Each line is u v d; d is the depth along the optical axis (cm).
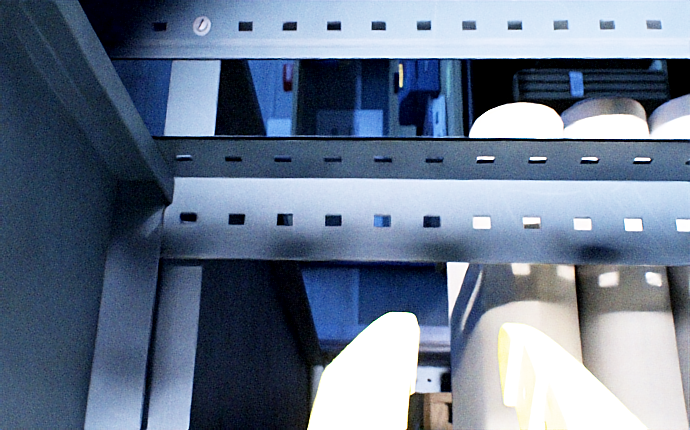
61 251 29.3
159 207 34.9
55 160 28.7
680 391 38.4
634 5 38.4
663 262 32.9
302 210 34.7
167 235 34.6
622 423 9.5
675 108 43.5
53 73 27.5
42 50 26.2
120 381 32.3
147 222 34.7
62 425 29.5
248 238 34.4
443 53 38.0
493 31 38.3
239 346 58.8
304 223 34.5
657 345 38.4
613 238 33.4
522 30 38.2
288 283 84.6
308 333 104.8
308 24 39.1
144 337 32.9
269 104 313.3
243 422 60.9
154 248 34.3
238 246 34.2
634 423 9.6
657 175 33.7
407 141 31.7
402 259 33.6
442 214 34.2
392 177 34.8
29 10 24.2
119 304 33.4
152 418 32.8
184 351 33.8
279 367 84.6
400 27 38.7
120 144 32.4
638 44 37.7
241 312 59.6
